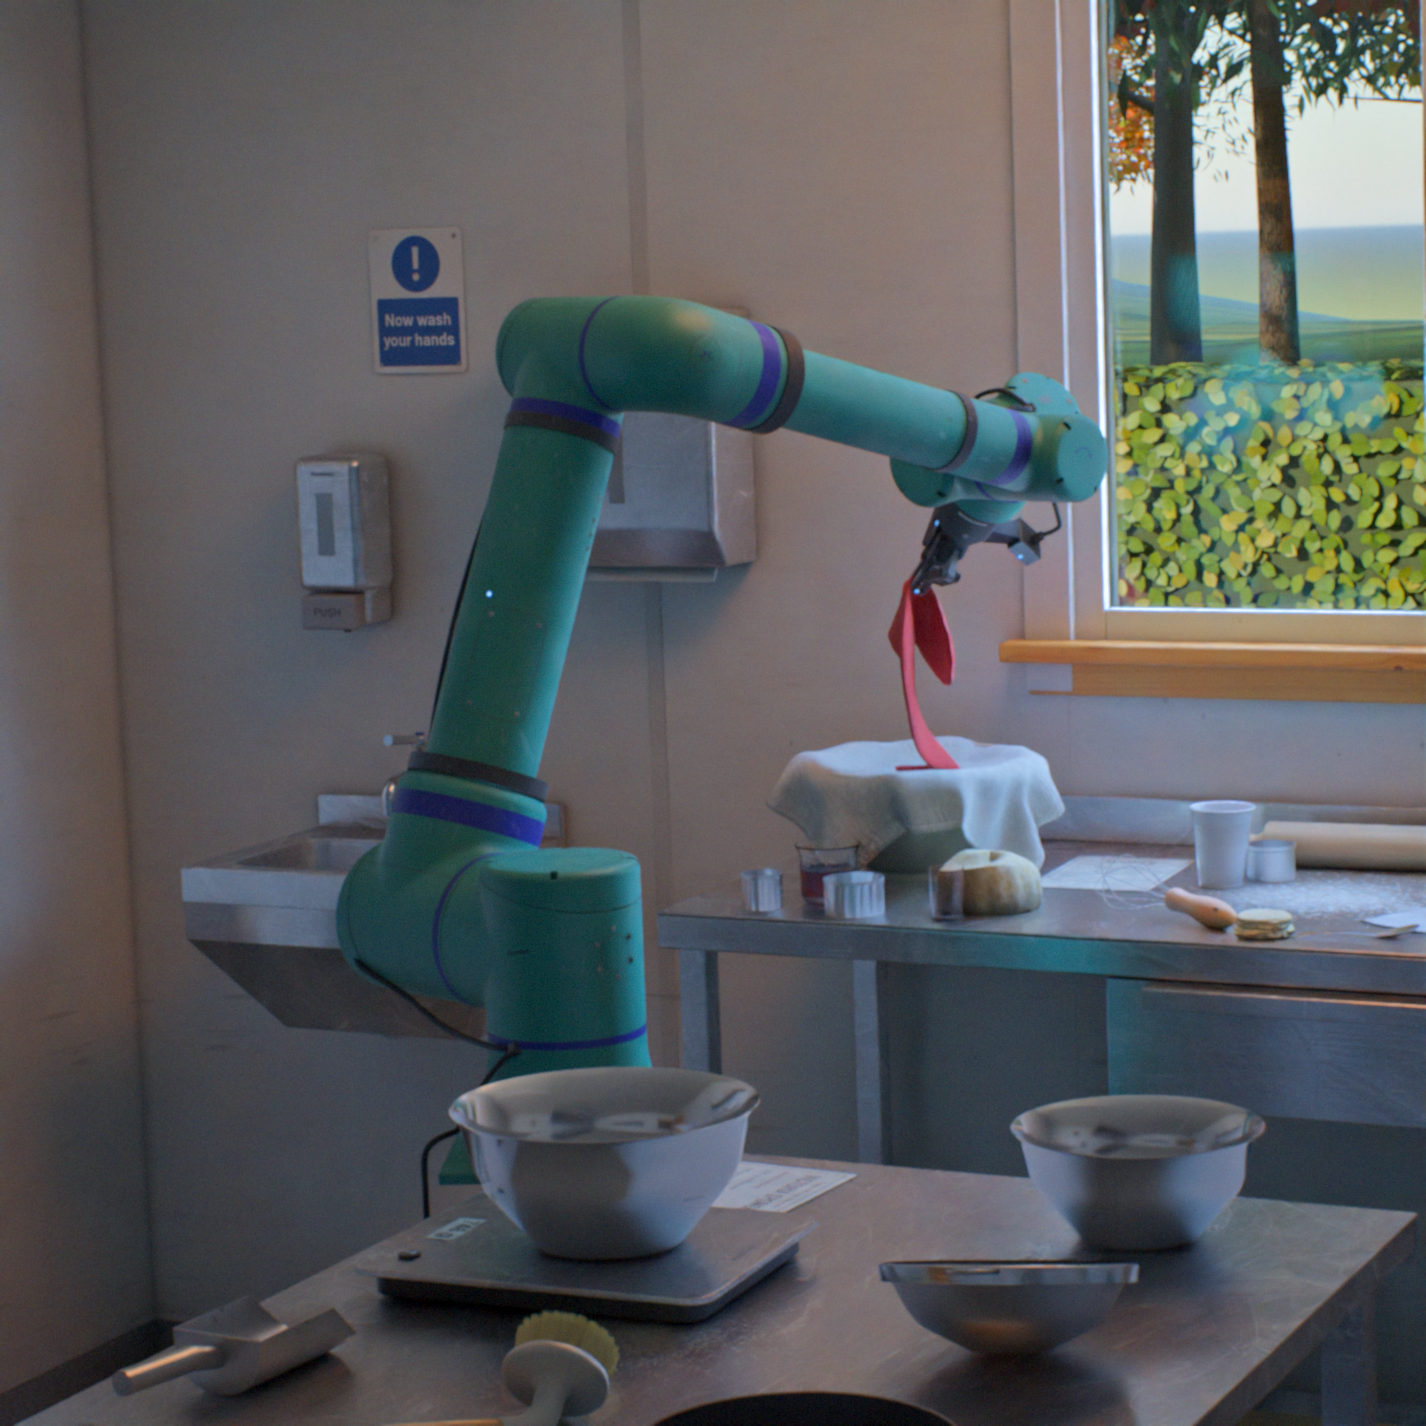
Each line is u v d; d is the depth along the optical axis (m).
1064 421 4.031
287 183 5.121
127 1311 5.428
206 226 5.191
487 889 3.553
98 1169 5.353
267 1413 2.513
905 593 4.445
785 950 4.254
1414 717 4.499
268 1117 5.352
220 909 4.901
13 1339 5.180
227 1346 2.548
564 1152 2.686
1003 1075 4.814
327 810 5.214
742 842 4.940
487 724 3.702
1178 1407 2.456
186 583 5.289
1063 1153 2.784
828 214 4.759
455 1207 2.925
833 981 4.907
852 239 4.749
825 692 4.854
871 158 4.721
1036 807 4.448
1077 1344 2.601
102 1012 5.352
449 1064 5.199
